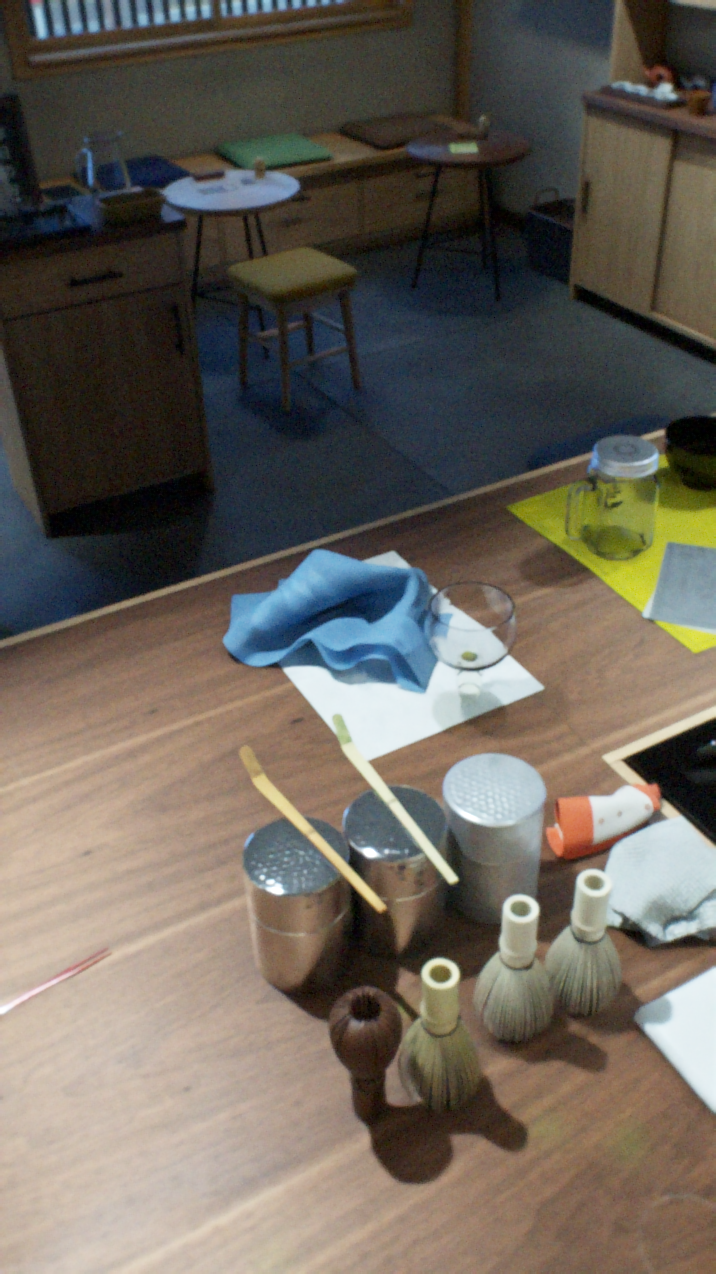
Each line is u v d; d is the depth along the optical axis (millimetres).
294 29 4793
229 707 1127
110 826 1003
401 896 835
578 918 787
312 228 4865
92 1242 715
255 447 3615
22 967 885
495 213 5369
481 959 876
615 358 4066
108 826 1003
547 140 4883
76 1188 743
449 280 4757
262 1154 757
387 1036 708
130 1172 751
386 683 1147
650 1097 780
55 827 1004
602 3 4349
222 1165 752
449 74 5271
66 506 3197
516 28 4831
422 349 4190
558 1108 776
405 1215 722
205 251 4686
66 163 4655
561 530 1366
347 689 1142
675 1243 702
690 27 4002
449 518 1400
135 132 4724
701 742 1054
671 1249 700
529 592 1267
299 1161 753
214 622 1243
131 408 3136
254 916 827
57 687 1162
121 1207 732
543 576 1292
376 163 4854
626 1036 819
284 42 4823
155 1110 785
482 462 3483
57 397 3016
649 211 4002
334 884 801
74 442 3106
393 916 849
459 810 849
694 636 1190
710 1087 771
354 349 3849
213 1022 840
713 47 3941
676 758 1038
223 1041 827
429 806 852
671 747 1050
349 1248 707
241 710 1123
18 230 2863
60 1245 714
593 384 3899
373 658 1181
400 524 1393
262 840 830
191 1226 721
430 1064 750
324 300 3718
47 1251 712
